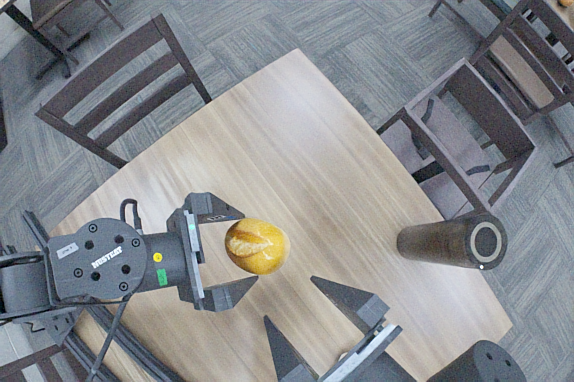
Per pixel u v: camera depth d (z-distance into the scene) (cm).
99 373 46.0
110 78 150.8
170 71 150.1
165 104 145.2
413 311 51.7
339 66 148.6
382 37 153.4
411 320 51.3
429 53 151.0
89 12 166.7
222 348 50.7
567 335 110.9
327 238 55.4
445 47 152.3
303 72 63.7
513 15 74.3
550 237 125.1
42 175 137.8
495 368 13.5
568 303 115.5
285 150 59.5
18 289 16.4
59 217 132.0
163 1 164.3
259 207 57.0
